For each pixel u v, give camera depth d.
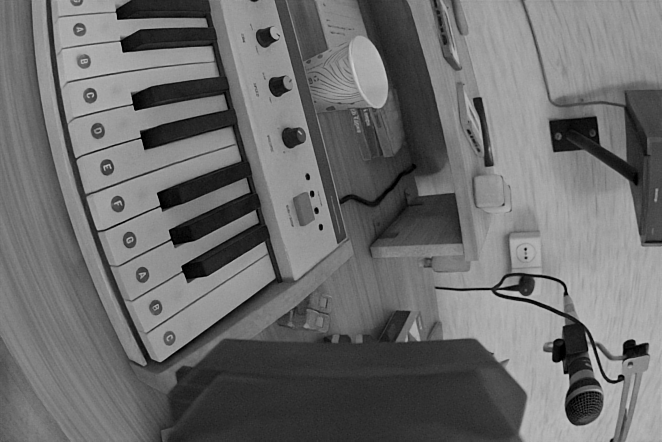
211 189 0.263
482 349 0.112
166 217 0.244
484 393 0.086
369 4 0.684
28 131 0.197
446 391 0.091
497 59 0.604
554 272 0.686
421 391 0.093
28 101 0.195
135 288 0.219
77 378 0.213
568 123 0.571
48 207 0.211
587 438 0.746
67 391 0.204
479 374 0.101
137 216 0.227
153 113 0.237
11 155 0.187
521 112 0.618
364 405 0.087
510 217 0.703
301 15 0.470
